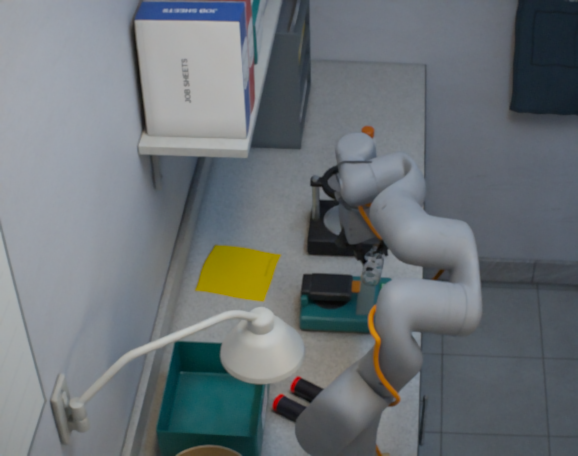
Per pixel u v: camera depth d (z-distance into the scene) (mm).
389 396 1872
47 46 1630
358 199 2045
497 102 3444
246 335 1873
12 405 1505
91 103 1889
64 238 1770
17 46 1498
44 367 1686
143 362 2379
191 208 2768
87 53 1846
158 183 2410
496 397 3490
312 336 2523
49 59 1644
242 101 2186
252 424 2326
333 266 2699
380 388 1847
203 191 2916
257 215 2851
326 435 1881
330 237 2703
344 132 3116
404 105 3211
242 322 1901
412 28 3309
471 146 3560
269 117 3003
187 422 2333
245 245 2765
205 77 2159
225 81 2160
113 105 2038
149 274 2408
